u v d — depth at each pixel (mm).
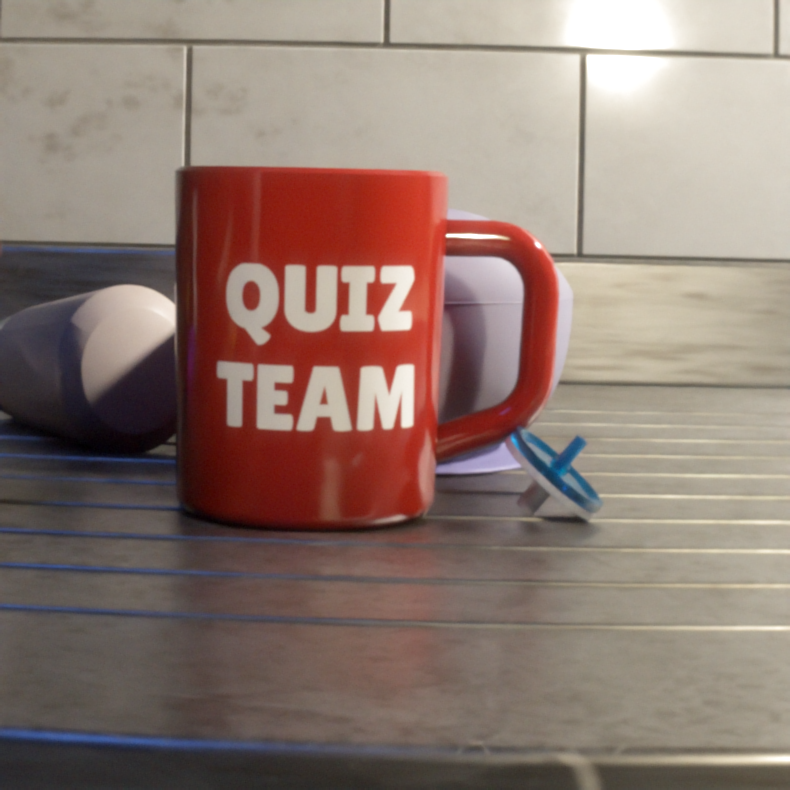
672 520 530
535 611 415
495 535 509
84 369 632
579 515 520
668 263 909
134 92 938
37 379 650
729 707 334
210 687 347
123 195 941
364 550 485
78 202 942
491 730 321
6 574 443
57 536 494
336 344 502
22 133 943
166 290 925
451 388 604
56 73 941
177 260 530
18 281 930
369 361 505
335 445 503
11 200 945
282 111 934
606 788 309
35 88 942
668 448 687
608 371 912
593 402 837
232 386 508
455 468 614
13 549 474
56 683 346
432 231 518
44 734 316
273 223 501
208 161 937
